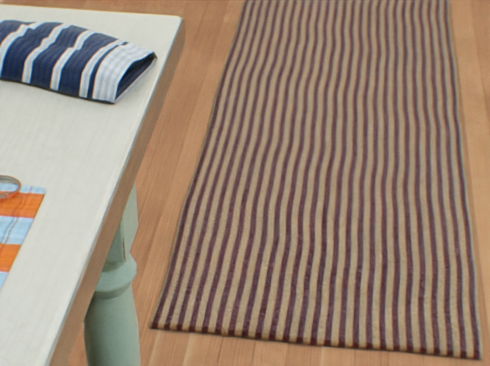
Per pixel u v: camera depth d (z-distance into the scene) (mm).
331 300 1752
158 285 1789
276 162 2108
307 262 1838
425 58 2490
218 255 1847
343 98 2331
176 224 1938
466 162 2126
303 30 2620
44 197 543
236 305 1735
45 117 611
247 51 2511
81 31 662
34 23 683
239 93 2337
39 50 647
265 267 1825
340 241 1890
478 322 1704
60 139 591
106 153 579
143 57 648
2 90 638
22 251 504
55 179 557
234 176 2059
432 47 2538
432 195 2009
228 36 2600
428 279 1797
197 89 2371
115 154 578
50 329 458
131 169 589
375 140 2183
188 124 2241
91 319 820
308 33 2606
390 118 2259
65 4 2750
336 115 2268
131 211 775
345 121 2247
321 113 2275
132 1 2770
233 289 1772
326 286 1783
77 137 593
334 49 2534
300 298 1754
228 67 2441
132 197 775
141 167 2098
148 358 1640
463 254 1855
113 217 551
